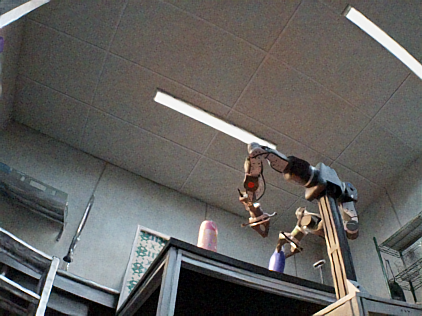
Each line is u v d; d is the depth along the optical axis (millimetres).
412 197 2976
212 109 2863
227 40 2446
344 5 2179
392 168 3192
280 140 3042
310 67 2547
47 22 2339
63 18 2324
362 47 2386
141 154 3235
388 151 3049
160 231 3069
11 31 2157
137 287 1205
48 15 2299
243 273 1053
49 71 2646
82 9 2281
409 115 2755
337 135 2965
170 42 2473
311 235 3960
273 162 1329
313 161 3186
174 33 2422
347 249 1121
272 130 2971
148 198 3286
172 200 3432
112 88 2758
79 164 3120
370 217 3473
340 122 2870
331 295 1168
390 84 2573
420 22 2170
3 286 945
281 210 3669
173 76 2670
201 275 1104
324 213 1283
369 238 3347
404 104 2685
